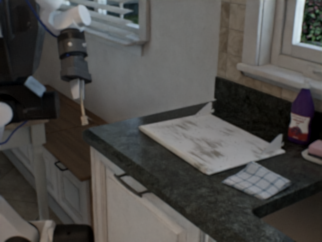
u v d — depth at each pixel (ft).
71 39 4.511
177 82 7.261
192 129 5.299
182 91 7.196
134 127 5.395
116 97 9.079
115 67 8.874
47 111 5.734
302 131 4.924
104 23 9.213
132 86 8.469
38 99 5.640
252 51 5.694
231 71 6.121
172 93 7.435
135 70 8.268
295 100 4.921
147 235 4.675
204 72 6.654
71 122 9.552
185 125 5.415
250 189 4.004
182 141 4.963
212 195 3.941
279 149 4.816
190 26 6.716
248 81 5.891
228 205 3.791
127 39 7.969
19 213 8.984
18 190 9.830
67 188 8.175
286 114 5.419
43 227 6.847
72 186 7.941
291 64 5.558
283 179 4.102
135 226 4.863
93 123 9.534
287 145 4.975
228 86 6.175
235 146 4.866
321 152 4.527
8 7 5.008
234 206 3.777
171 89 7.437
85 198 7.567
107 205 5.439
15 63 5.347
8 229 6.318
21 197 9.559
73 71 4.401
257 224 3.533
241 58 5.916
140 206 4.678
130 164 4.530
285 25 5.567
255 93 5.778
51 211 9.078
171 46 7.207
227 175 4.294
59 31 4.641
